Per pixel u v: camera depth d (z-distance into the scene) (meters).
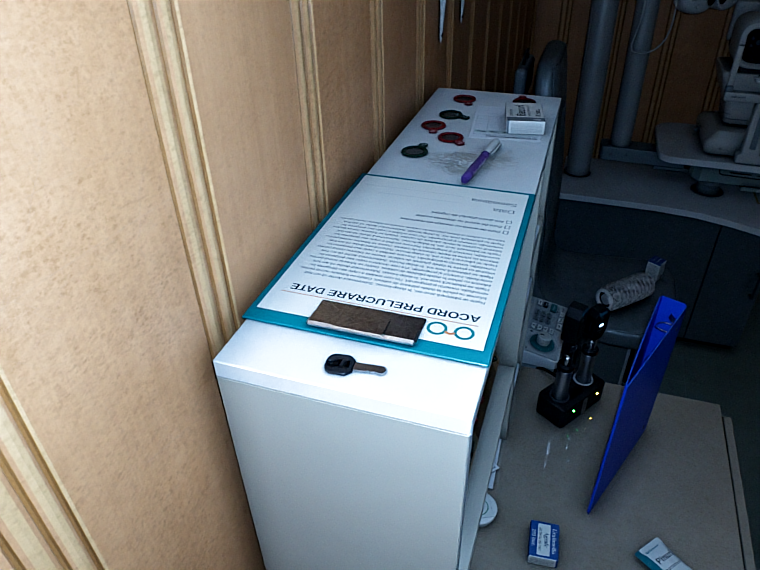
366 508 0.551
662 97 2.590
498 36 1.752
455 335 0.515
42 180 0.322
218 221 0.498
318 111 0.652
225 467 0.580
